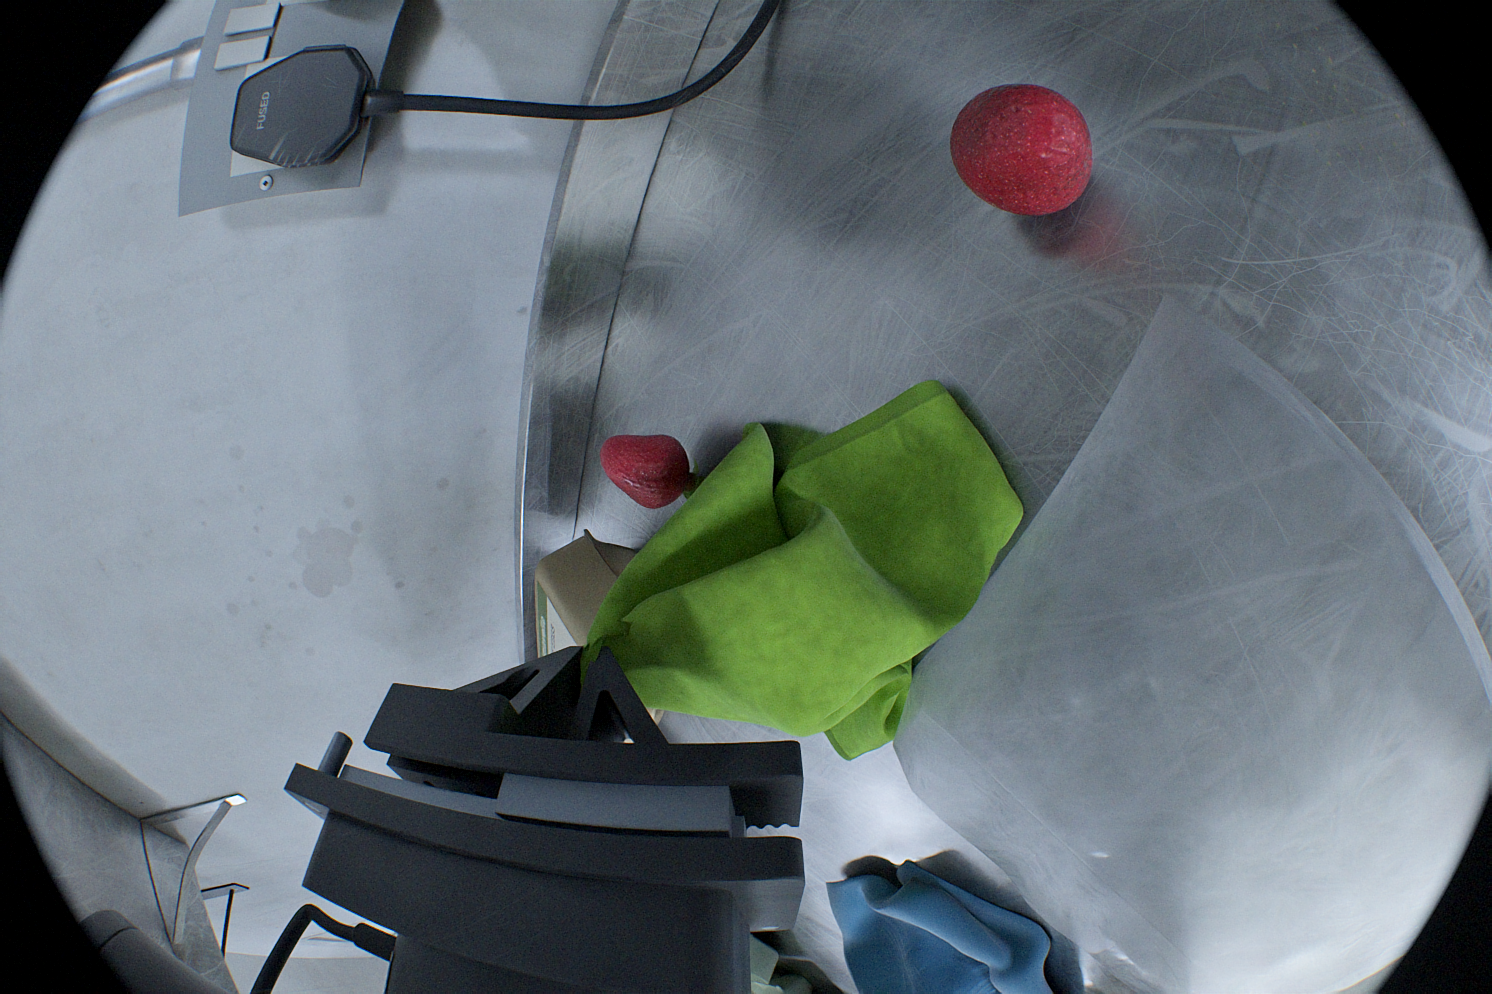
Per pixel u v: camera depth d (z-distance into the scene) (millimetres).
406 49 100
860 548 165
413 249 182
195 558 166
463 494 313
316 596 262
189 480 145
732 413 218
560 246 221
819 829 243
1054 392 118
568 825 63
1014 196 85
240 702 239
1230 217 63
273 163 77
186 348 111
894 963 195
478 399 273
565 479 345
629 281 256
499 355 263
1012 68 88
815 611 123
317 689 306
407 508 284
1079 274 102
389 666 360
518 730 84
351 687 337
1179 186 70
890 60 113
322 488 225
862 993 188
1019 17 75
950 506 143
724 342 211
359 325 187
